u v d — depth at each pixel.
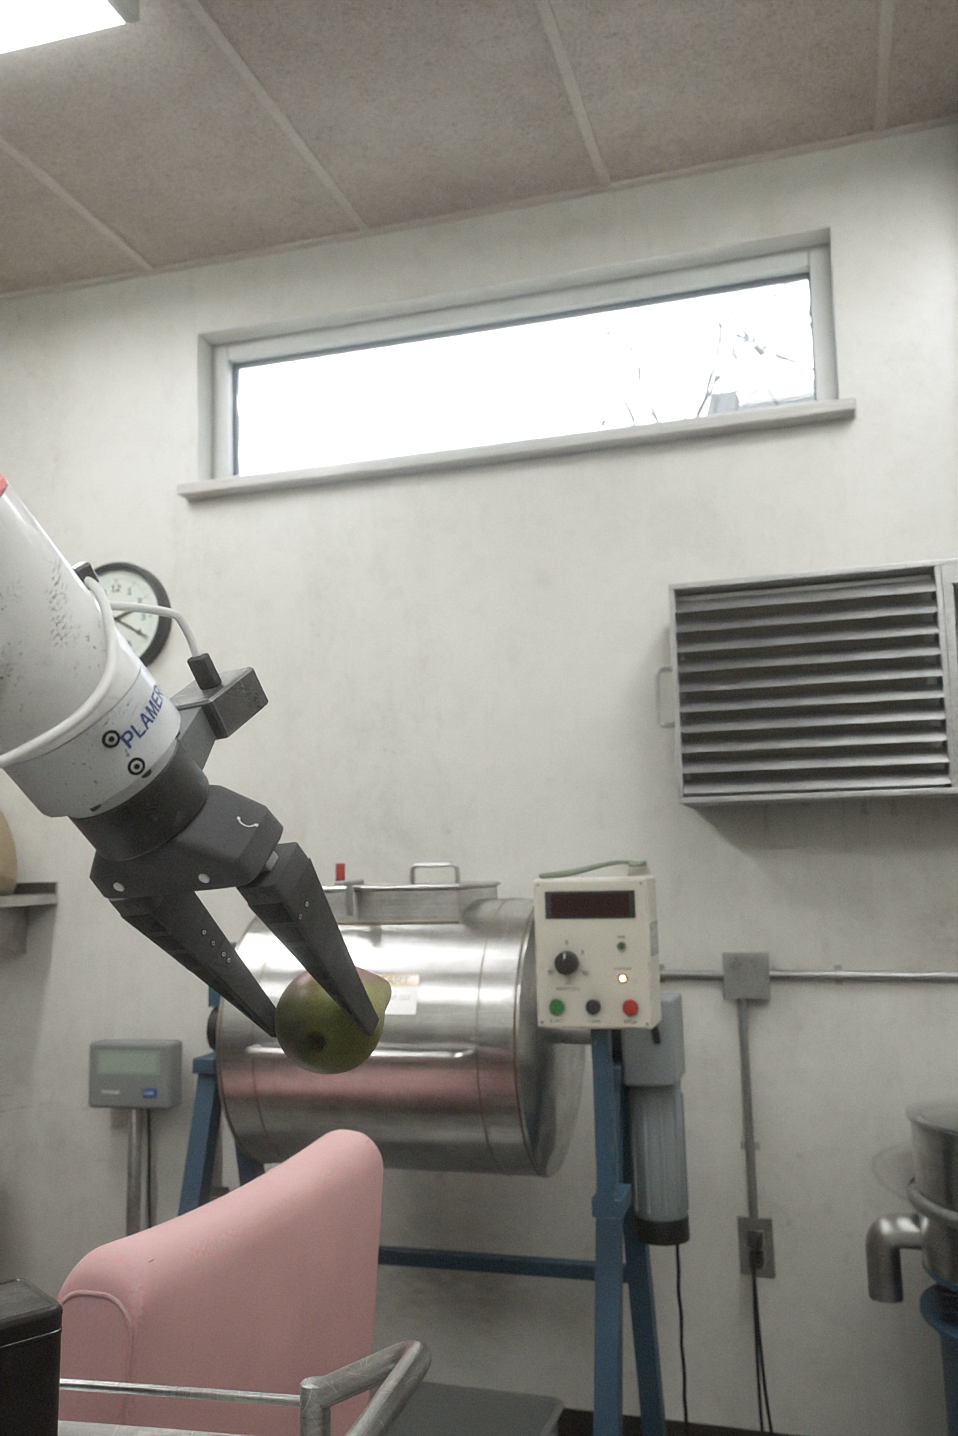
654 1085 2.118
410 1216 2.720
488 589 2.836
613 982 1.928
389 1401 0.794
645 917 1.926
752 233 2.749
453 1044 2.045
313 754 2.918
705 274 2.848
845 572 2.406
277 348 3.161
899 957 2.485
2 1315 0.843
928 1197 2.100
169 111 2.542
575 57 2.401
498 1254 2.482
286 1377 1.371
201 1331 1.209
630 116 2.593
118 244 3.054
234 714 0.627
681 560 2.710
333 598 2.950
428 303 3.007
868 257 2.667
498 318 2.996
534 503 2.827
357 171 2.767
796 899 2.556
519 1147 2.054
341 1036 0.664
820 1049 2.509
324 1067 0.673
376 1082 2.082
